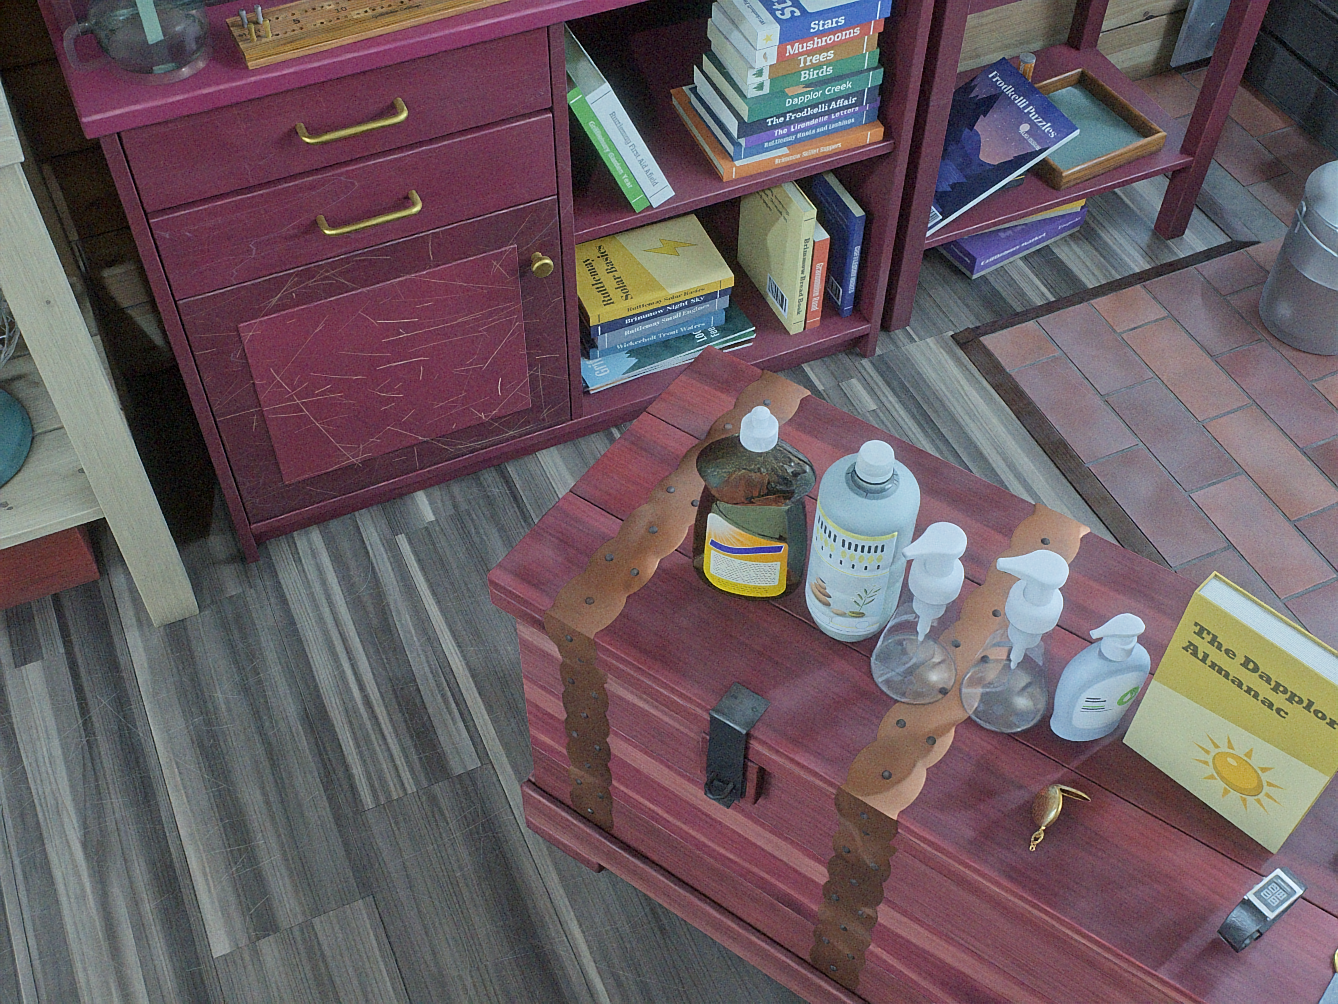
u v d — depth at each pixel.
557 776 1.700
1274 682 1.136
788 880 1.516
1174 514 2.134
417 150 1.701
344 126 1.636
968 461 2.211
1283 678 1.127
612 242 2.226
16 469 1.849
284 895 1.778
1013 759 1.307
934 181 2.162
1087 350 2.340
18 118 1.840
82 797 1.858
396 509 2.149
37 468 1.859
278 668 1.978
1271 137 2.677
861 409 2.276
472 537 2.117
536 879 1.792
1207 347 2.345
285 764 1.888
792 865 1.488
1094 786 1.291
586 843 1.745
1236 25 2.211
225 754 1.897
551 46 1.676
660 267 2.192
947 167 2.295
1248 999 1.175
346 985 1.710
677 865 1.663
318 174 1.671
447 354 1.948
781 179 1.991
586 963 1.727
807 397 1.578
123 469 1.786
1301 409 2.263
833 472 1.264
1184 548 2.095
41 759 1.892
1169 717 1.252
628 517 1.474
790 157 1.987
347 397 1.929
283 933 1.749
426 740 1.910
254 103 1.570
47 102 1.927
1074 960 1.281
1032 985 1.355
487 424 2.084
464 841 1.823
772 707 1.339
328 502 2.061
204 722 1.926
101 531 2.121
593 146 1.934
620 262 2.199
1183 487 2.166
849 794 1.287
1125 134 2.414
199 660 1.986
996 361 2.325
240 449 1.920
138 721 1.927
